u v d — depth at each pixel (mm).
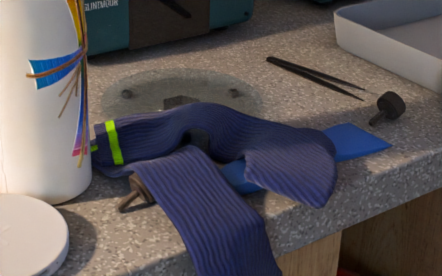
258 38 812
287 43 802
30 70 472
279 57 768
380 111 644
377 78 730
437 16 884
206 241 488
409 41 810
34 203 499
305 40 811
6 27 458
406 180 599
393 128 639
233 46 790
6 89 478
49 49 470
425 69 703
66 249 470
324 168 544
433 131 637
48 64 473
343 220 572
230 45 792
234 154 579
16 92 478
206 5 778
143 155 564
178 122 577
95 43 720
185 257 487
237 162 560
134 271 466
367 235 1317
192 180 517
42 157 501
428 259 1213
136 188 518
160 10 748
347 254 1375
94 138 608
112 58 752
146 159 563
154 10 744
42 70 473
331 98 687
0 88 479
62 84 486
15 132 492
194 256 481
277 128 589
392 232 1264
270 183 526
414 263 1241
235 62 753
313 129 611
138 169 512
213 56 764
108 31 723
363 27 750
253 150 550
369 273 1339
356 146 602
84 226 502
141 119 596
